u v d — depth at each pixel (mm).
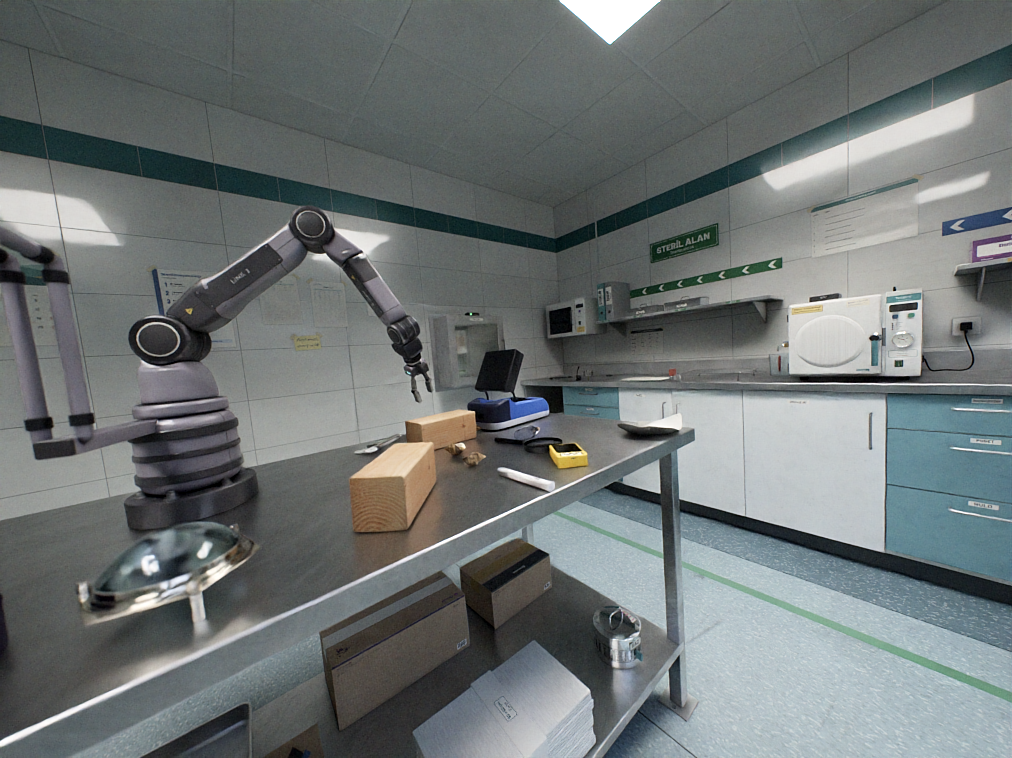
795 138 2133
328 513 624
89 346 1648
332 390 2324
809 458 1763
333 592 403
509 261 3288
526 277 3429
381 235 2518
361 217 2428
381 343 2528
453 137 2380
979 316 1692
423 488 635
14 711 283
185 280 1856
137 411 632
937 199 1749
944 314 1773
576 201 3426
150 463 628
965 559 1414
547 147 2585
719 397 2054
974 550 1394
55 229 1580
